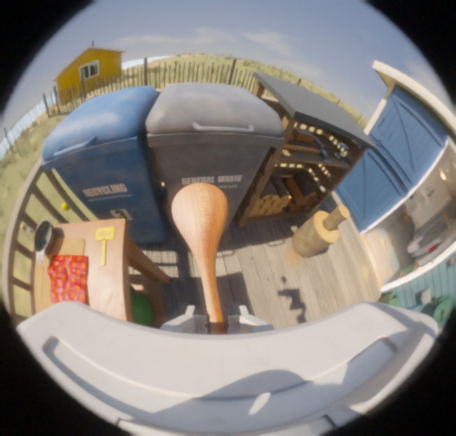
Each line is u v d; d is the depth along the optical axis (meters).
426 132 0.411
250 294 1.055
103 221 0.327
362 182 1.523
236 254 1.230
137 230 0.887
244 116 0.428
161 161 0.509
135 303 0.505
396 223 2.143
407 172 0.828
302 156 0.823
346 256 1.397
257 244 1.317
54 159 0.264
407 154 0.783
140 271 0.542
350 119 0.796
